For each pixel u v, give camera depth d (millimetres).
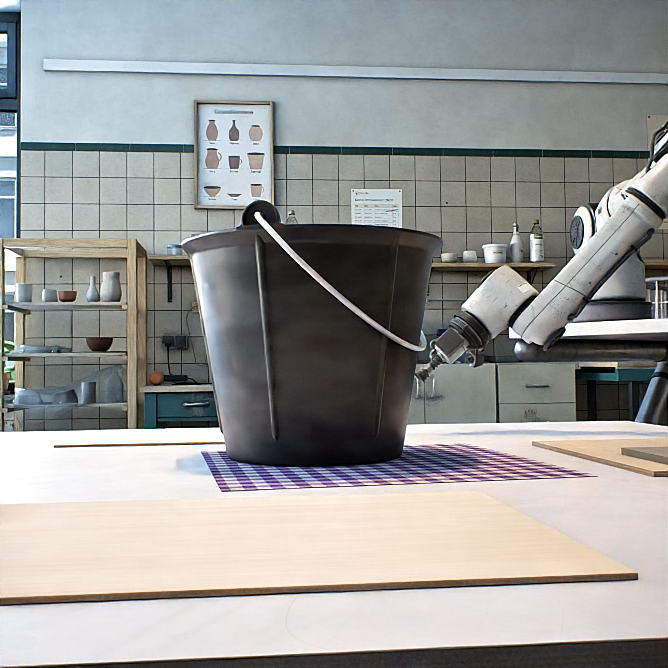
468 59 5062
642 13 5181
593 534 553
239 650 334
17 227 4931
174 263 4741
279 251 905
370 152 4977
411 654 334
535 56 5103
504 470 885
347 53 4992
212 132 4890
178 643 343
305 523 581
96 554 491
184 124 4881
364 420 940
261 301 917
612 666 342
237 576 436
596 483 788
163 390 4255
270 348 921
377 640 344
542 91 5098
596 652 341
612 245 1311
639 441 1140
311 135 4950
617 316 1657
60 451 1153
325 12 4989
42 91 4811
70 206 4799
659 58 5180
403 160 4997
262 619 374
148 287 4822
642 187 1290
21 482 840
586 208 1717
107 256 4732
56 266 4777
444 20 5058
